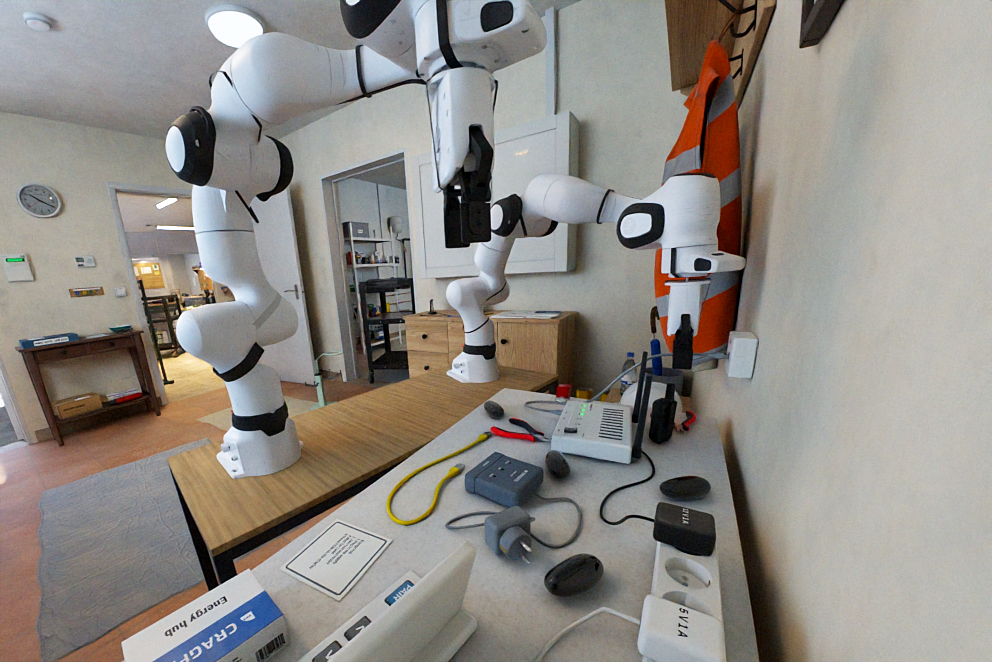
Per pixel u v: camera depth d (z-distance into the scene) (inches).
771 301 20.48
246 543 23.92
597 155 78.49
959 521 5.57
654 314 69.33
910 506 6.93
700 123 28.96
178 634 12.22
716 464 22.76
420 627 11.01
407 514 20.43
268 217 136.32
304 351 146.28
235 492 28.51
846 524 9.41
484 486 20.83
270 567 17.12
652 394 54.91
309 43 19.63
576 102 78.04
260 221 138.97
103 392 121.07
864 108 10.42
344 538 18.74
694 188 23.05
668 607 10.68
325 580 16.12
